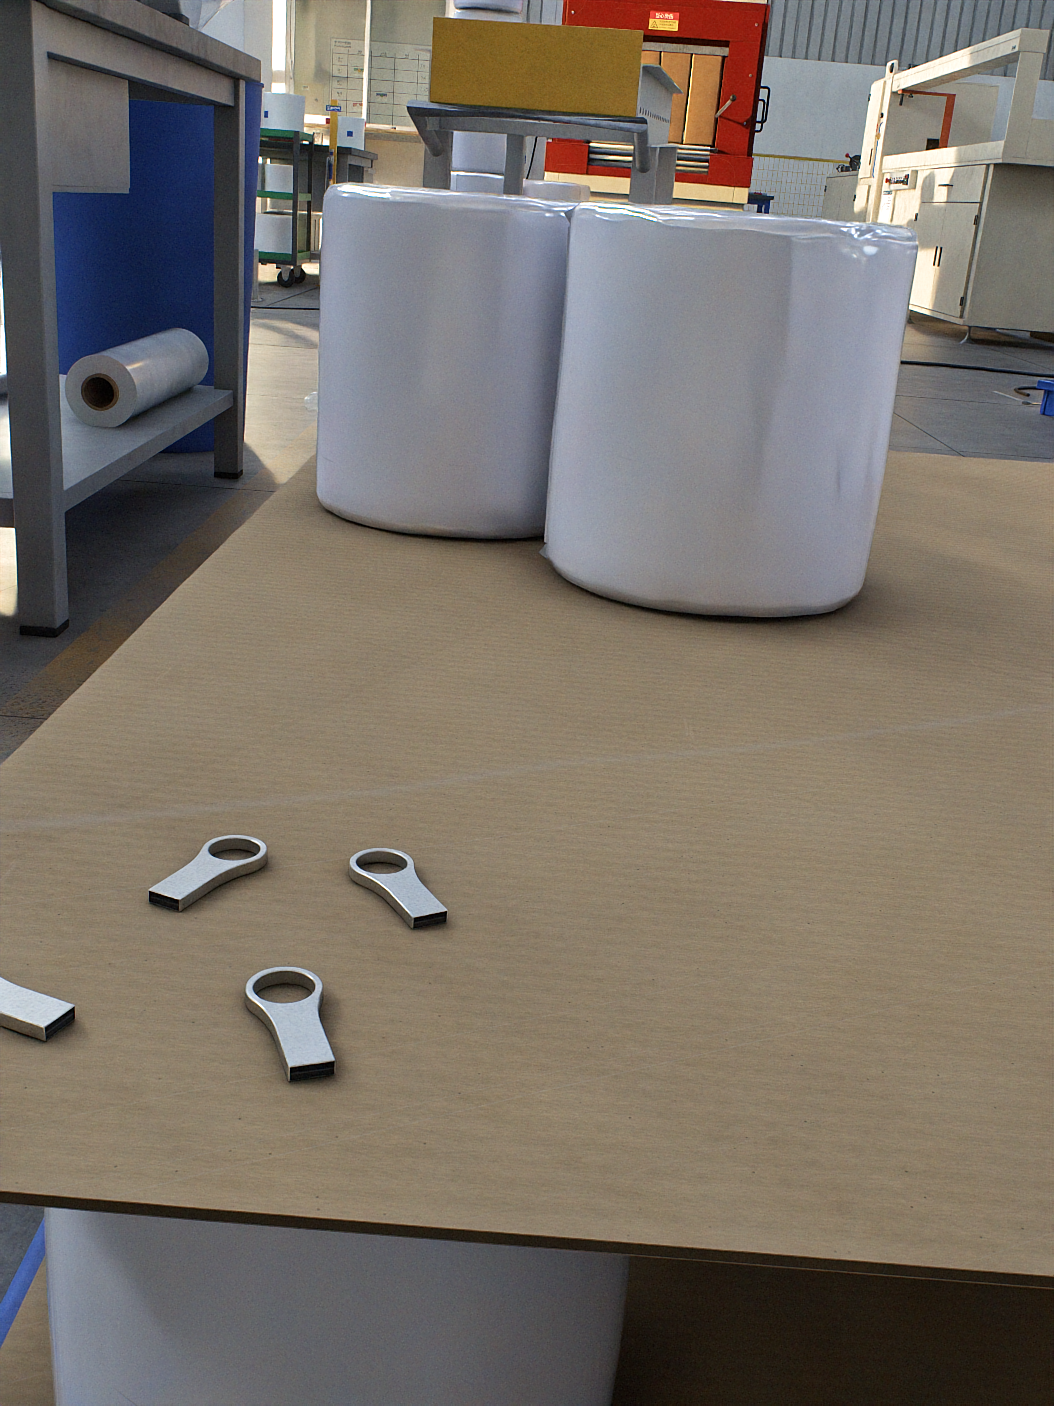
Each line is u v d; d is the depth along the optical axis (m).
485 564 0.847
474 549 0.882
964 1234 0.314
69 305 2.943
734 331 0.713
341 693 0.616
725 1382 0.545
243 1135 0.327
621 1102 0.350
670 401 0.733
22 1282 0.572
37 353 1.687
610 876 0.468
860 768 0.578
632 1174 0.324
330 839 0.477
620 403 0.749
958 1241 0.312
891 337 0.751
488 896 0.447
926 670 0.715
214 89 2.441
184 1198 0.306
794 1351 0.563
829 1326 0.577
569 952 0.418
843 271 0.710
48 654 1.749
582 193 4.675
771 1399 0.539
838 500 0.762
